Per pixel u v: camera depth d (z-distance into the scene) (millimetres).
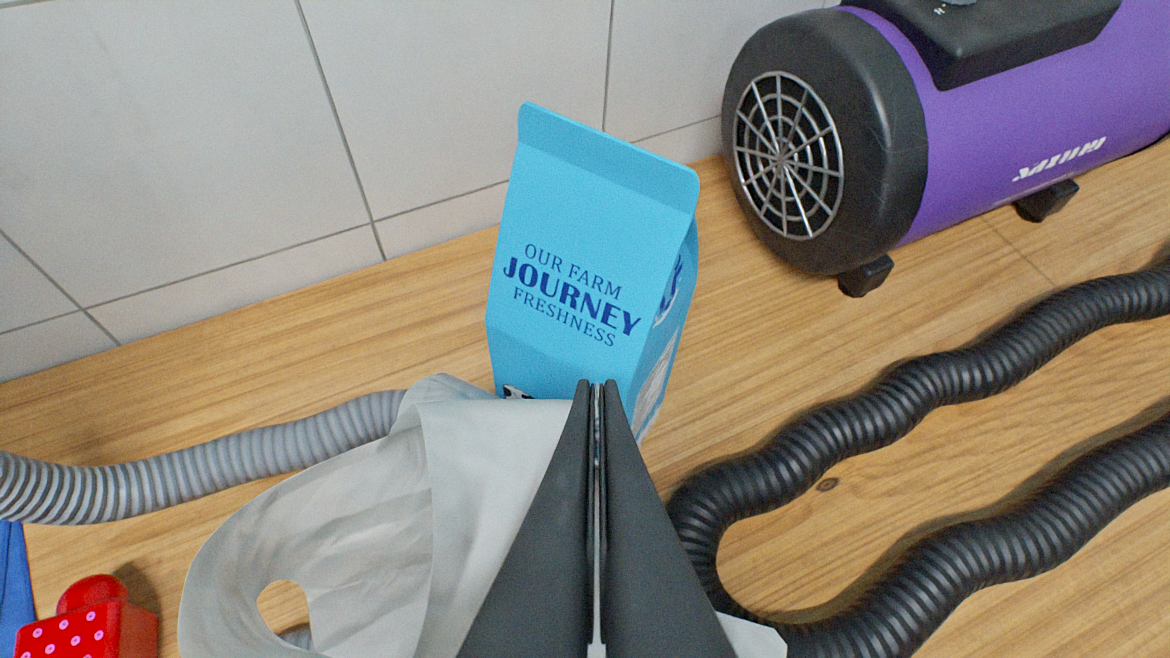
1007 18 399
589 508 120
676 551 108
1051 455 478
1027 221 603
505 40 448
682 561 106
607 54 496
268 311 518
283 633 395
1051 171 475
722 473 420
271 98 408
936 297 552
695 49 531
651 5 480
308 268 527
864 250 441
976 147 421
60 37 337
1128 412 500
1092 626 416
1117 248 590
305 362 495
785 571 426
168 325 509
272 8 369
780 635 371
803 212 471
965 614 416
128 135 388
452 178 521
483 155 517
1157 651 410
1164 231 603
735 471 421
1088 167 510
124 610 361
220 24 364
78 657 342
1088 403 503
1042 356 486
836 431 439
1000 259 578
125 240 438
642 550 107
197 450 418
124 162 399
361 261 547
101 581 374
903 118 392
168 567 413
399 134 468
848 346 522
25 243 411
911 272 566
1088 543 444
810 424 442
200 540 422
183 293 492
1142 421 496
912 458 472
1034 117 431
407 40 418
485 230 573
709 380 500
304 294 528
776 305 541
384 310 523
